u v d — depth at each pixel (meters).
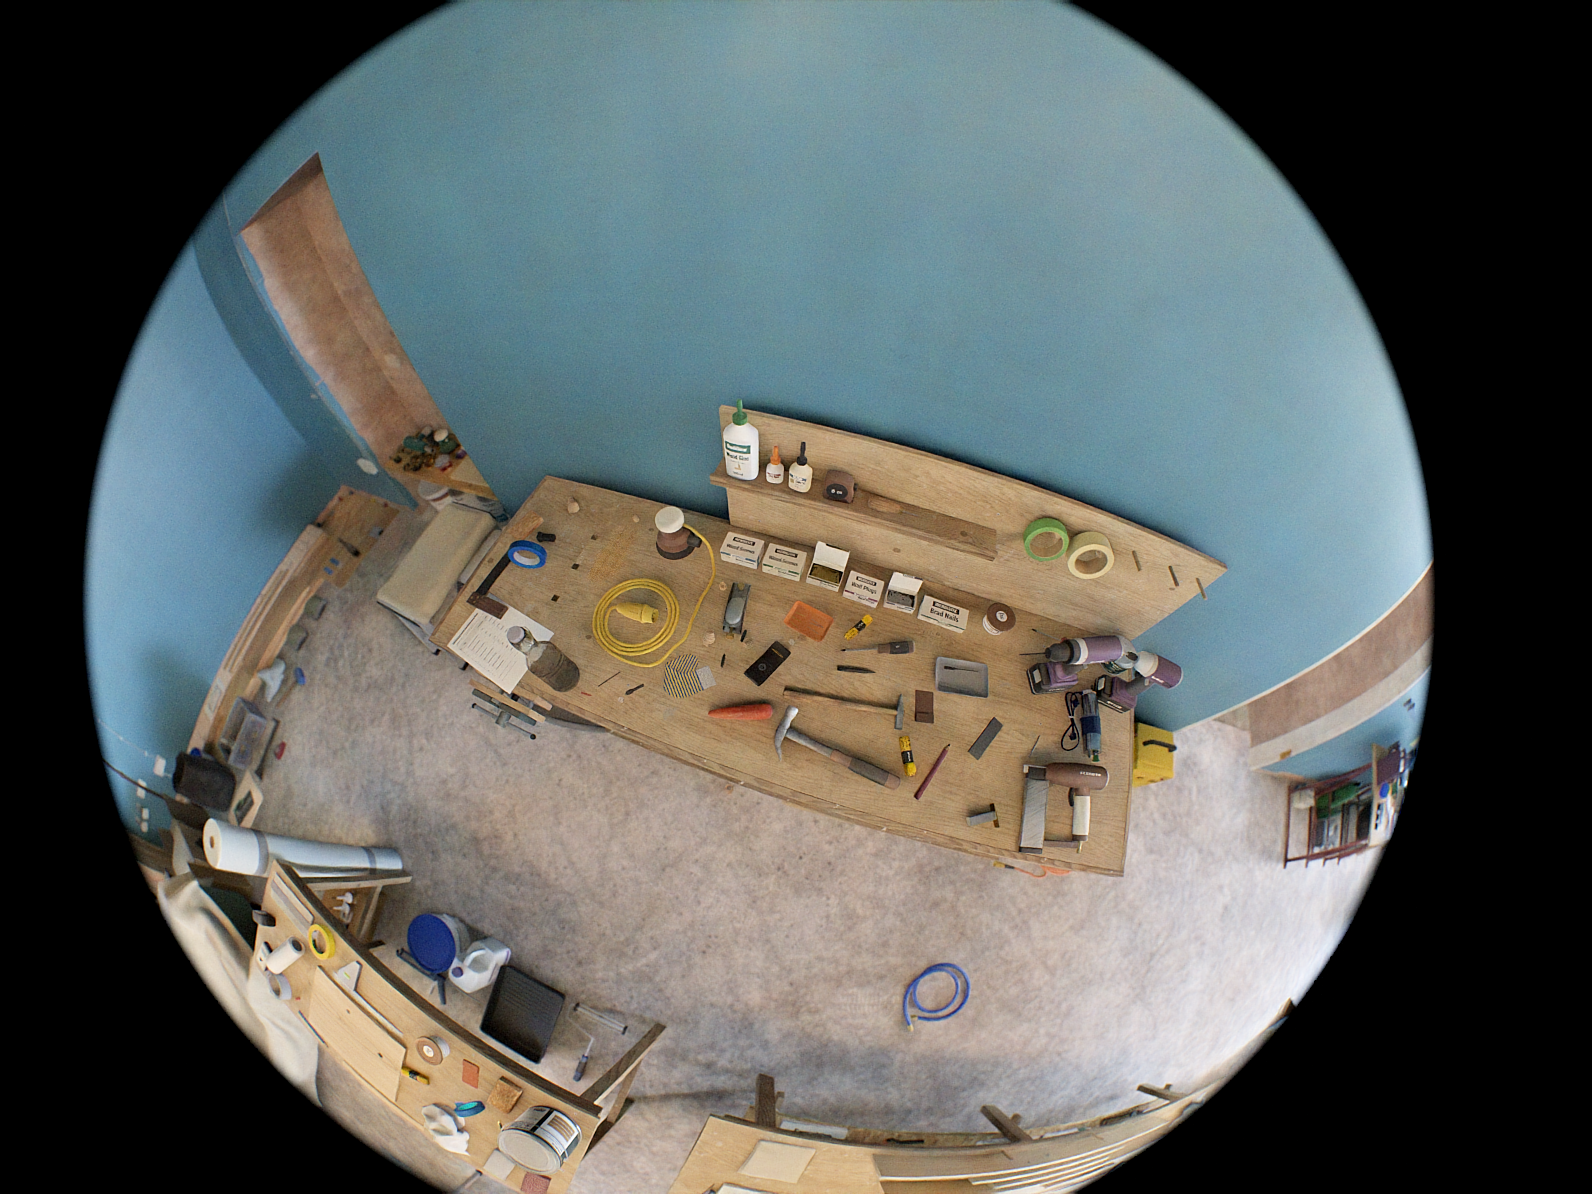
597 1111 0.615
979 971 1.326
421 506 2.530
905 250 0.609
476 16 0.234
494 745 1.816
